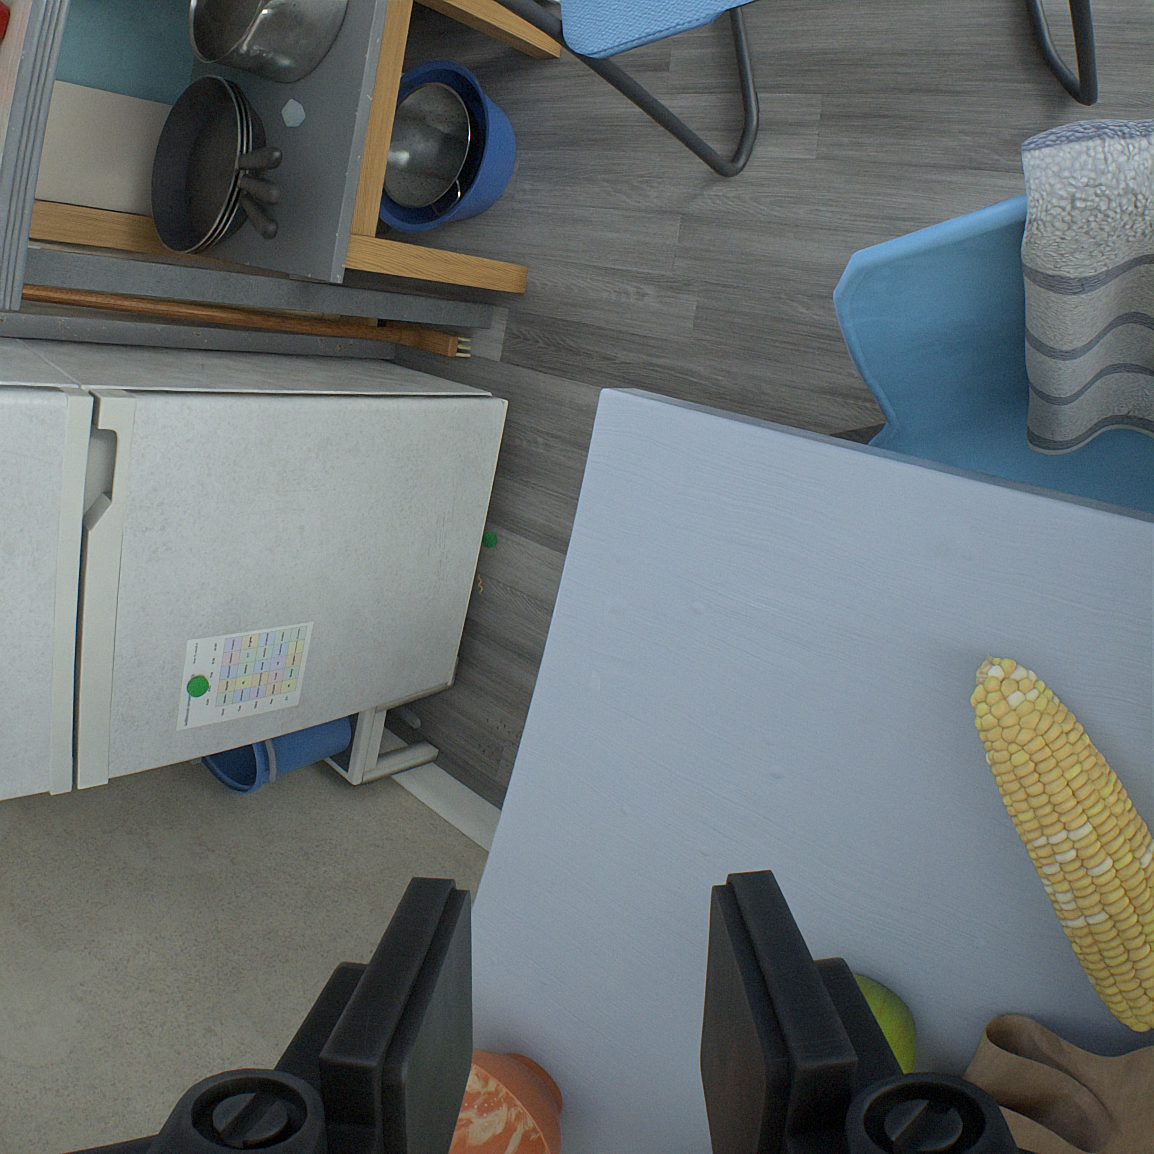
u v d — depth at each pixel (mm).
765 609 325
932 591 269
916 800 255
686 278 1150
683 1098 293
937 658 262
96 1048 673
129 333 1240
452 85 1472
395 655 1236
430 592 1265
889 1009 217
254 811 1225
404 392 1242
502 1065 347
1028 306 263
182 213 1358
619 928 350
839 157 976
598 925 360
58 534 835
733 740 325
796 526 320
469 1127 363
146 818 1147
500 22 1249
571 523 1267
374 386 1251
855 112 959
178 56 1515
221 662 1006
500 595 1363
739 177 1092
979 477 271
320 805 1273
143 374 1027
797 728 303
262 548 1026
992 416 434
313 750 1247
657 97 1206
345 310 1213
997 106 808
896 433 467
